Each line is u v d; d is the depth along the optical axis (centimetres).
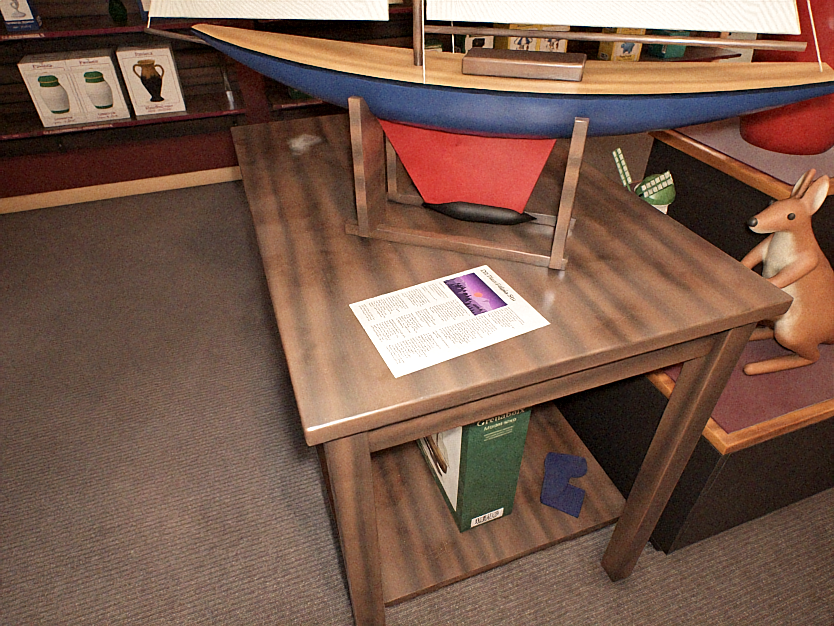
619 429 120.0
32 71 207.7
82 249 230.1
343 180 99.6
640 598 115.3
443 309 68.6
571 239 82.2
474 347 62.8
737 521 116.7
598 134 65.2
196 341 182.4
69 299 201.8
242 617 112.8
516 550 104.3
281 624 111.7
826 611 113.0
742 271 75.0
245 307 197.2
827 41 97.6
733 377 103.3
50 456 145.4
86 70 213.5
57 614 113.5
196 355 176.9
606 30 293.2
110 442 149.0
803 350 99.7
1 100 231.0
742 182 110.4
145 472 141.2
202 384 166.4
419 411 57.5
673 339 66.0
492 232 84.1
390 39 270.1
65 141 248.1
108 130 251.4
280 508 132.7
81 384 166.7
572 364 61.9
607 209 89.9
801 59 101.5
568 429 127.6
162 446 147.8
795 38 100.7
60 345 181.2
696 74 63.7
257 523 129.6
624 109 60.7
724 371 78.9
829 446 108.5
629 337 64.1
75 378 168.8
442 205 83.1
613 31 287.8
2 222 249.6
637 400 111.6
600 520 109.1
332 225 86.2
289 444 148.1
